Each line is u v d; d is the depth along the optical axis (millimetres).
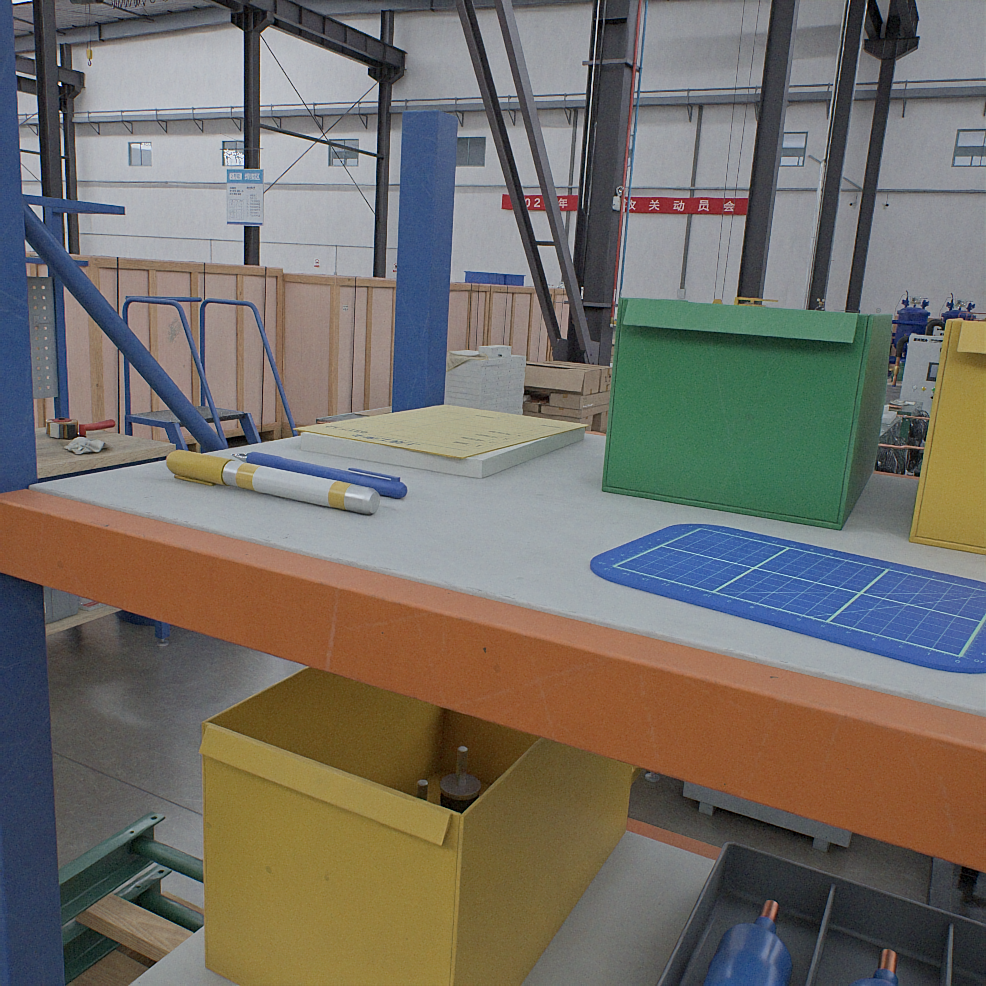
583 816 749
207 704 3115
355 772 816
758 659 340
